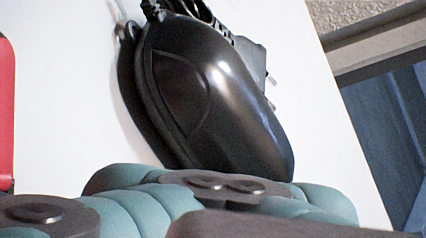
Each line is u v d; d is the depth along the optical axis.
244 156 0.315
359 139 3.493
